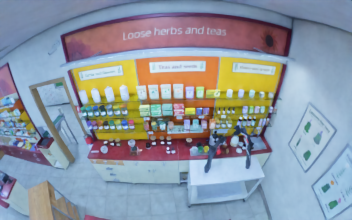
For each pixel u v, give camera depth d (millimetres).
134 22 1442
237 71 1829
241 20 1424
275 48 1607
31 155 2602
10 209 1525
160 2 1330
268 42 1568
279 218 1704
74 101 2058
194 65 1786
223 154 2234
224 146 2299
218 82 1937
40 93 5045
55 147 2608
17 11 294
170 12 1410
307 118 1401
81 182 2676
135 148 2236
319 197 1021
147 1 1313
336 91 911
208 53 1720
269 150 2220
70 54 1581
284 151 1890
